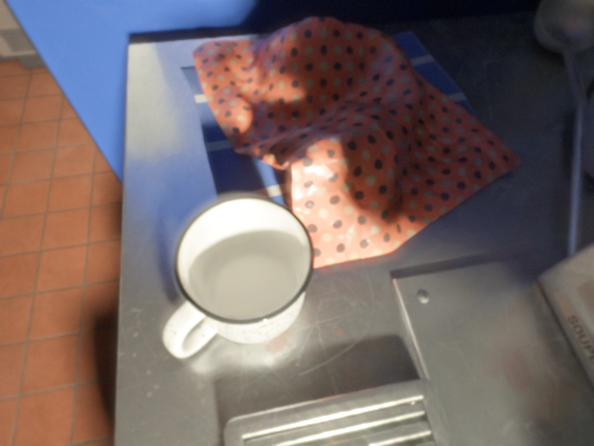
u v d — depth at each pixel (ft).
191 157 1.248
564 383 0.931
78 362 3.595
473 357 0.952
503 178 1.261
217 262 1.035
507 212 1.195
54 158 4.749
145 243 1.089
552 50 1.548
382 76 1.283
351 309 1.020
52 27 1.675
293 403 0.901
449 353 0.955
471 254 1.116
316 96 1.288
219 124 1.309
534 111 1.423
